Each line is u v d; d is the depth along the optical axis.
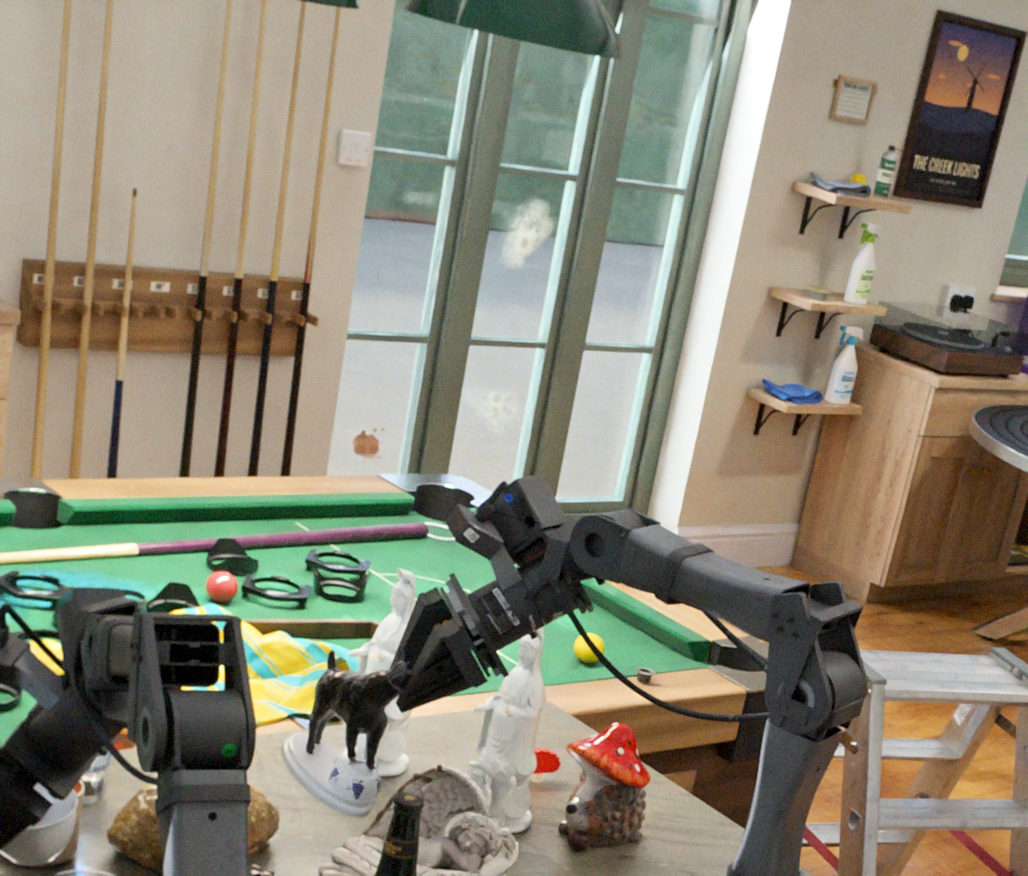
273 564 3.280
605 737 2.296
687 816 2.472
